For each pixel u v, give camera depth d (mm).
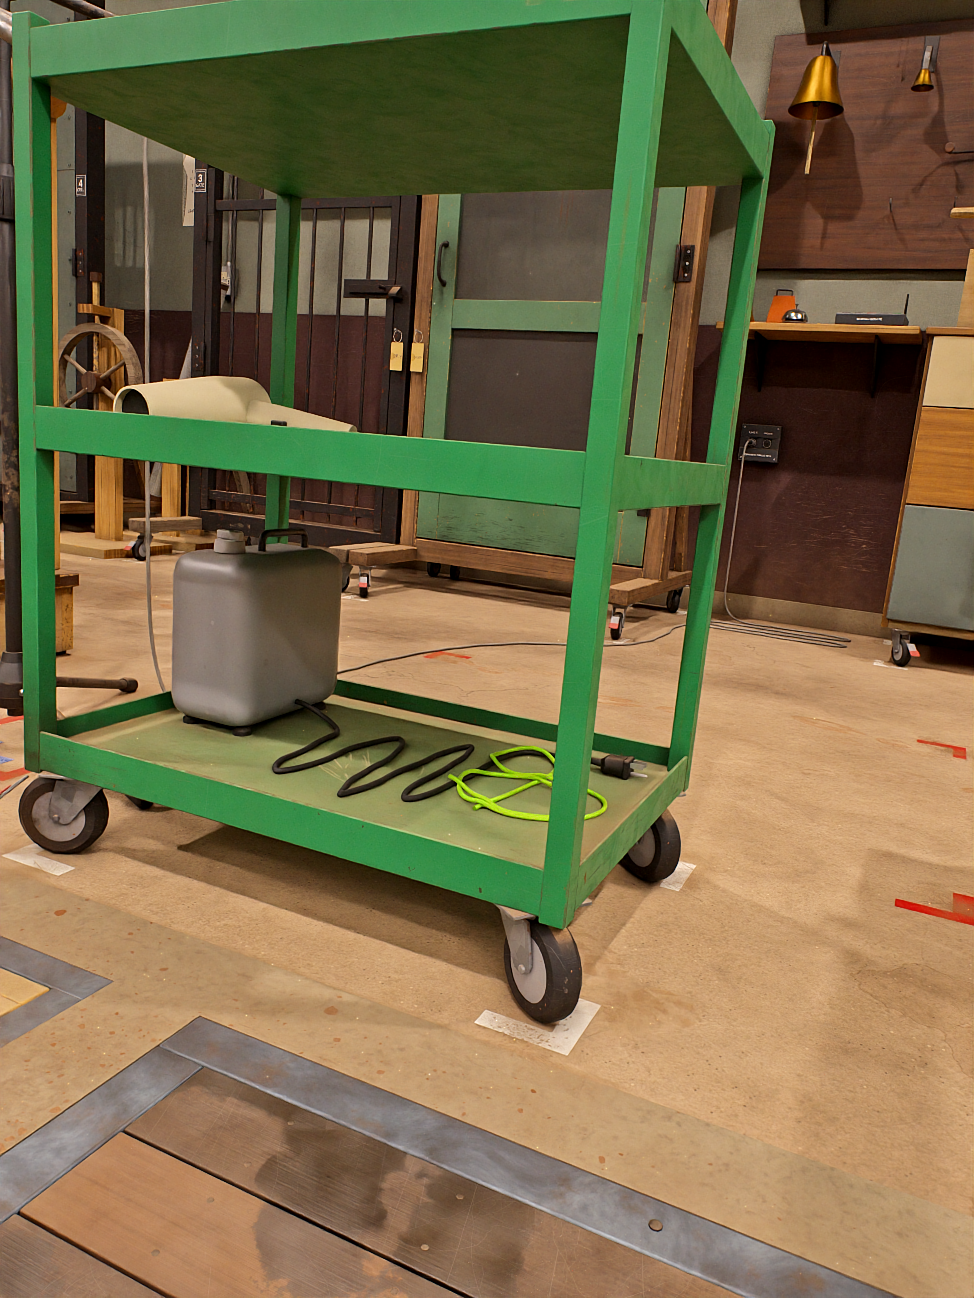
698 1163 718
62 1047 786
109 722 1195
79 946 937
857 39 2967
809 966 1021
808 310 3162
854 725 2038
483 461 799
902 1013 946
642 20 693
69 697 1753
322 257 3897
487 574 3789
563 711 802
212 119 1018
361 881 1127
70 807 1105
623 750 1250
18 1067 758
